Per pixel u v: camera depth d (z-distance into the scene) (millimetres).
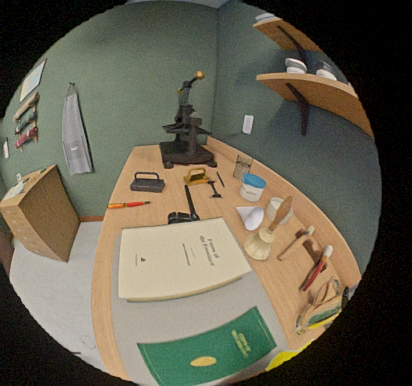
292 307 99
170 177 526
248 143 634
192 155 614
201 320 124
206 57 616
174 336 96
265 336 65
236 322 112
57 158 745
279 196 438
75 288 554
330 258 148
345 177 133
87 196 1096
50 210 658
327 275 111
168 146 767
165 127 682
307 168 304
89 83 508
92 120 722
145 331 97
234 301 151
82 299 499
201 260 183
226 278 155
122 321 103
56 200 773
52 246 573
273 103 380
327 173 214
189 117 511
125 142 936
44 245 488
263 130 500
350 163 102
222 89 737
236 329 99
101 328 74
